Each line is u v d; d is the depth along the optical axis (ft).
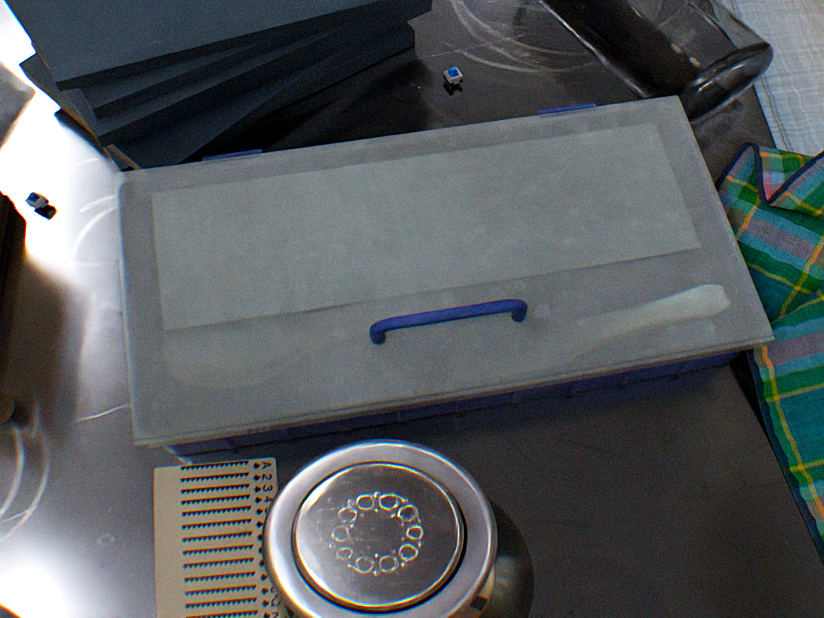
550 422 1.773
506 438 1.755
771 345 1.808
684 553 1.651
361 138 2.089
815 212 1.988
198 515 1.658
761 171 2.034
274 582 0.726
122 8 1.761
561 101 2.154
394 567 0.709
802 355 1.814
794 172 2.036
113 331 1.841
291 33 1.849
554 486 1.710
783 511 1.694
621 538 1.663
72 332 1.837
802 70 2.203
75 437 1.729
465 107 2.138
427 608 0.717
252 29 1.783
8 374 1.786
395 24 2.086
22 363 1.799
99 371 1.798
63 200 1.987
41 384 1.779
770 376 1.791
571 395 1.802
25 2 1.901
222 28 1.774
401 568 0.709
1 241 1.913
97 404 1.764
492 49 2.224
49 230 1.950
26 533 1.632
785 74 2.197
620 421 1.778
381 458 0.779
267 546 0.739
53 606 1.568
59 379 1.786
